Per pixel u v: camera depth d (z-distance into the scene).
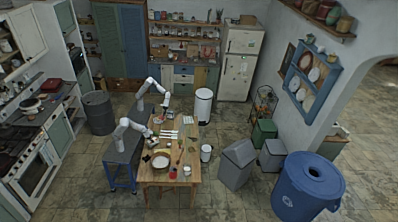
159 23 4.541
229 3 4.340
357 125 4.732
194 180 2.451
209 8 4.387
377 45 1.913
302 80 2.860
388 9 1.823
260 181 3.394
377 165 3.844
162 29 4.622
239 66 4.476
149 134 2.618
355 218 3.025
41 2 2.952
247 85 4.780
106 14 3.955
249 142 2.927
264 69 4.549
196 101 4.095
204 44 4.856
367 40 2.019
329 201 2.365
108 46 4.346
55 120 3.148
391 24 1.791
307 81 2.809
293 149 3.261
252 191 3.243
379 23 1.902
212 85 4.921
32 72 3.385
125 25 4.090
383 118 5.018
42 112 2.986
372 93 5.930
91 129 3.871
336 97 2.395
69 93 3.773
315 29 2.829
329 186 2.423
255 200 3.130
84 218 2.754
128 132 2.991
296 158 2.719
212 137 4.100
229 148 2.906
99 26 4.086
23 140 2.570
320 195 2.322
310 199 2.386
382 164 3.872
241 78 4.661
